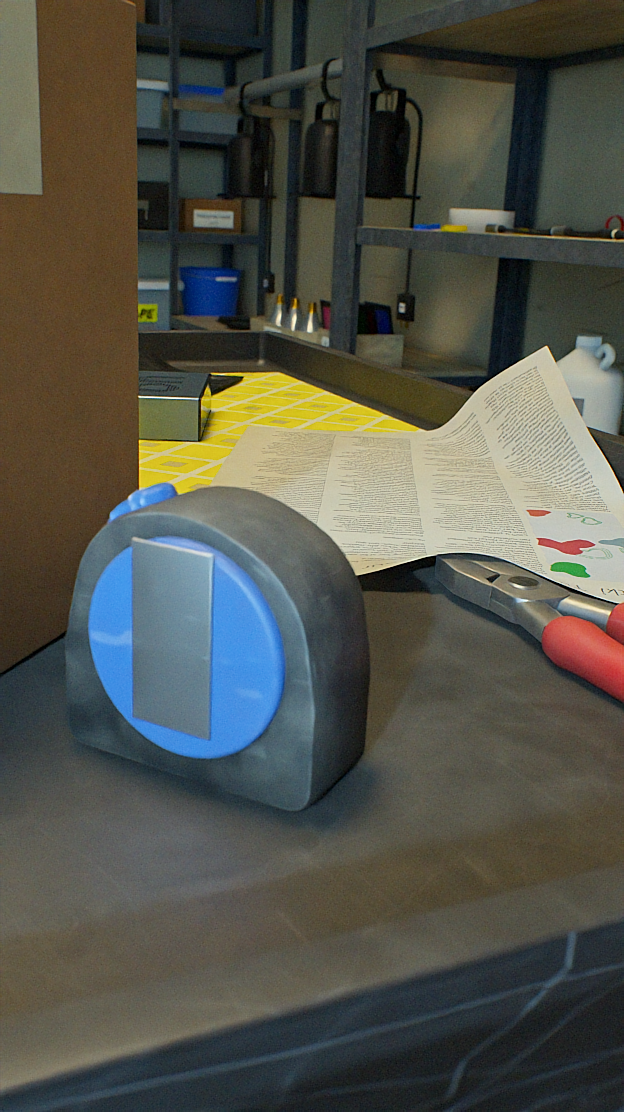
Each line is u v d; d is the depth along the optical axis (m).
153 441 0.614
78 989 0.182
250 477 0.538
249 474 0.544
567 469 0.550
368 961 0.148
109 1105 0.131
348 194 2.493
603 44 2.282
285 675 0.227
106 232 0.318
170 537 0.231
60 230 0.295
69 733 0.270
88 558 0.245
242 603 0.224
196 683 0.234
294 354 0.901
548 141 2.553
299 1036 0.141
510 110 2.684
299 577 0.227
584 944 0.159
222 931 0.198
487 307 2.860
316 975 0.145
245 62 4.344
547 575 0.406
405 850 0.227
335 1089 0.147
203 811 0.238
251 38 4.024
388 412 0.743
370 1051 0.148
